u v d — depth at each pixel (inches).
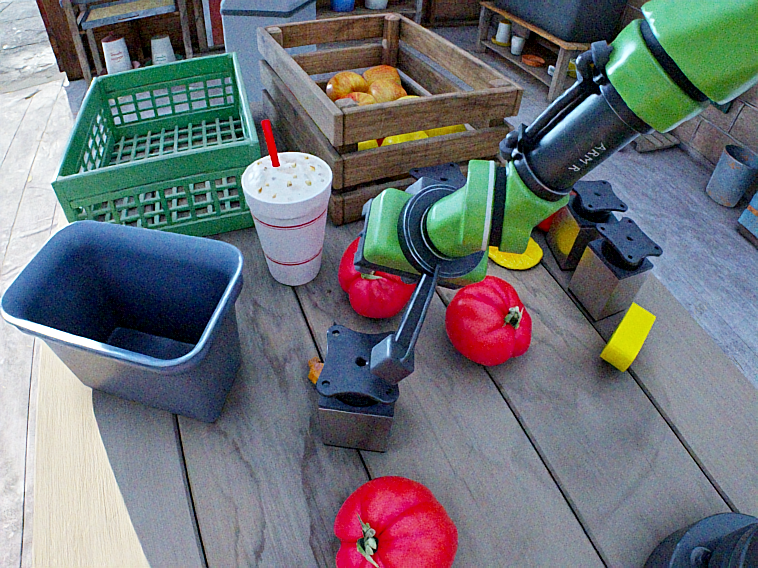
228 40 80.96
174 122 31.42
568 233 22.07
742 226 76.92
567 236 22.19
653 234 75.03
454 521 14.62
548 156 8.49
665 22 5.53
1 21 170.63
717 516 12.65
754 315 62.51
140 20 114.70
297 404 17.54
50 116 99.36
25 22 167.14
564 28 98.30
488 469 15.95
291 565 13.39
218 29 122.25
